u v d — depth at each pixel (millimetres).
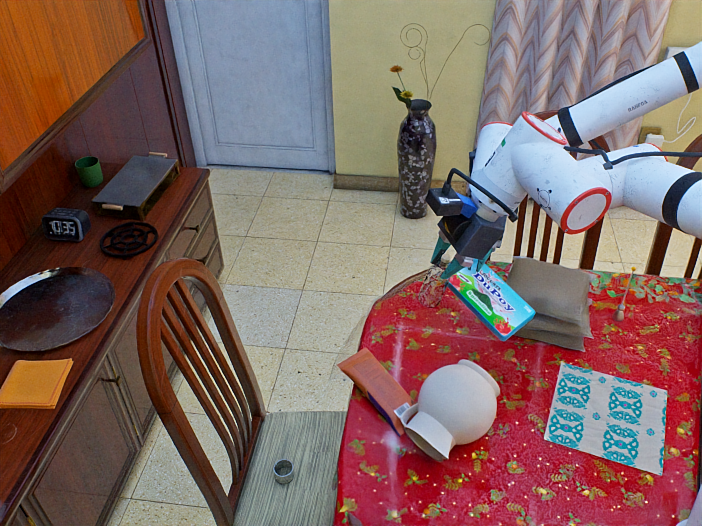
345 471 1175
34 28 1520
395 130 3061
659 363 1364
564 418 1258
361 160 3188
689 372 1344
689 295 1523
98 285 1913
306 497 1452
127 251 2042
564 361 1373
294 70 3106
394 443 1223
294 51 3046
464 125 2998
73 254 2035
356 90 2961
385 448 1214
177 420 1183
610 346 1403
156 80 2950
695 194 808
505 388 1320
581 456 1194
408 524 1094
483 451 1206
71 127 2300
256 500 1452
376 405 1267
